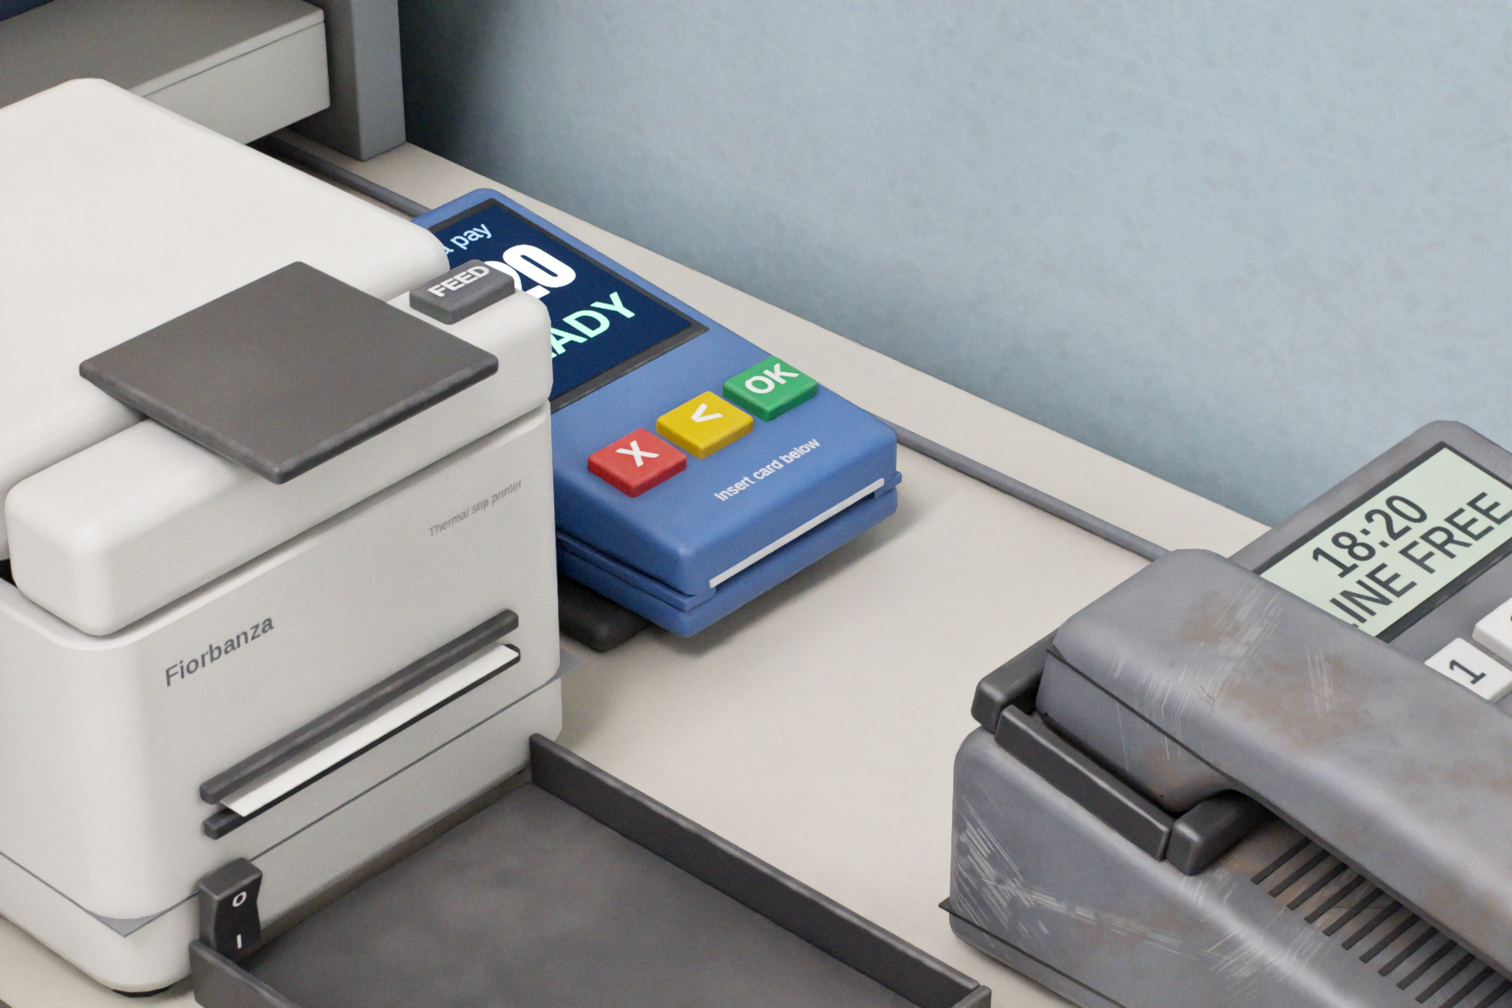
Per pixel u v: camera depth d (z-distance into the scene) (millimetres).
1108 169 951
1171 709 723
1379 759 703
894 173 1006
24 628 729
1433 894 693
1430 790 698
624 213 1093
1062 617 895
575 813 823
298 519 746
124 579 715
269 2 1083
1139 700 727
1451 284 888
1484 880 685
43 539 713
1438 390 904
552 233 962
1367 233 900
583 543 887
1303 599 747
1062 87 950
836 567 914
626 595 880
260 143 1112
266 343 751
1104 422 989
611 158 1087
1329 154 898
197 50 1056
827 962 779
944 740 853
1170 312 956
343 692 775
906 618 895
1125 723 733
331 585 760
